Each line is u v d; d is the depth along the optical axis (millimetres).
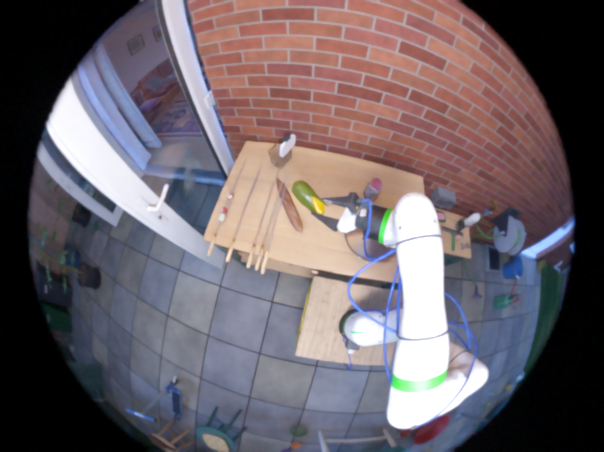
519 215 1007
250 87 865
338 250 933
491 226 1362
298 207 1017
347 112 909
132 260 1614
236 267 1633
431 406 200
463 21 201
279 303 1531
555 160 329
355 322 644
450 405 191
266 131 1160
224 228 973
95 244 1658
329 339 809
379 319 624
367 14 401
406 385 248
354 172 1103
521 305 1305
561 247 823
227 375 1260
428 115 751
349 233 964
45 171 761
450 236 1261
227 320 1457
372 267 901
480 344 1236
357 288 900
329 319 846
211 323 1444
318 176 1089
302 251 932
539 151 442
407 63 551
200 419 1016
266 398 1189
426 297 303
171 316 1434
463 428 659
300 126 1074
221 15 451
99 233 1720
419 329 285
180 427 910
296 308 1513
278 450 915
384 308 858
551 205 630
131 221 1789
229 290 1557
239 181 1078
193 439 855
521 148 553
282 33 555
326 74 728
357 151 1161
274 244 944
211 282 1582
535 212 860
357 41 534
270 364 1323
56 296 884
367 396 1181
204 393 1160
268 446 936
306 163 1123
